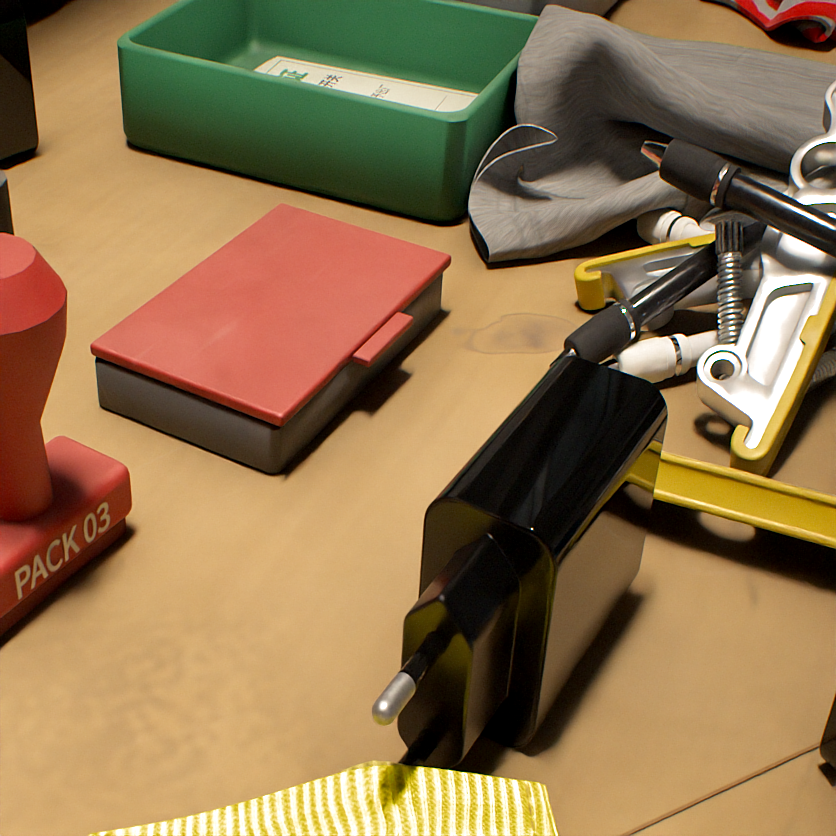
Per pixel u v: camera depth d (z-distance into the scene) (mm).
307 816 220
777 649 272
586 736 252
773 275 327
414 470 315
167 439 322
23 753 245
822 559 294
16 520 268
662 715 257
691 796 242
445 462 318
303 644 269
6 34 412
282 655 266
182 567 286
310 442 322
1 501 266
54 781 240
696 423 333
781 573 290
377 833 215
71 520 273
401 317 337
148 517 299
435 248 400
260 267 353
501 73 418
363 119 403
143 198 419
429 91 476
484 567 224
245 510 302
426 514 233
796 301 325
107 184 426
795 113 395
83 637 269
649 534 299
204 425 314
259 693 258
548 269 392
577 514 229
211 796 239
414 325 356
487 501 227
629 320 336
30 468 264
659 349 339
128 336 324
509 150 420
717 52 514
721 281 338
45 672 261
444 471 315
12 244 248
